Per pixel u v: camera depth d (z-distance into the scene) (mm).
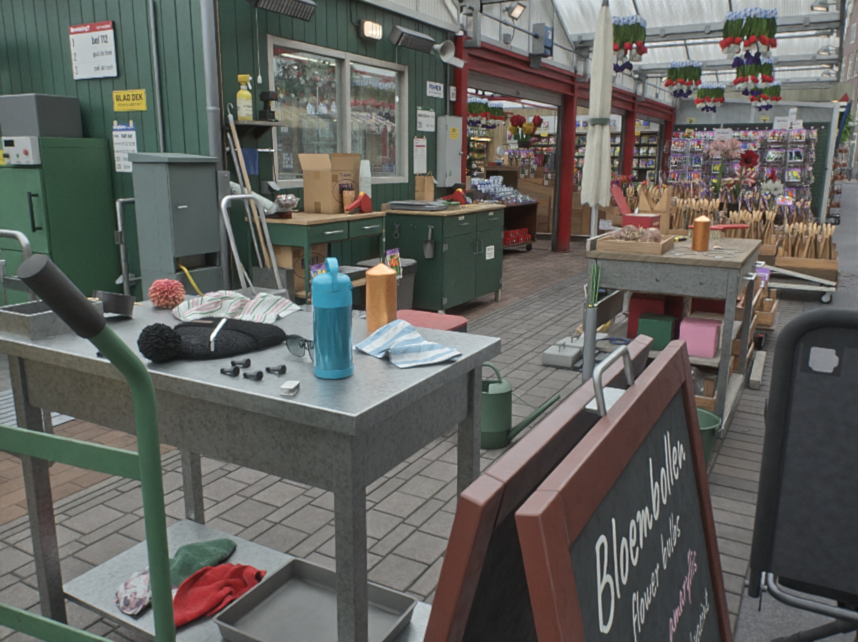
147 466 822
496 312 5866
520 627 921
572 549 586
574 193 10809
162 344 1300
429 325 3104
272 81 4458
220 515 2507
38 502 1626
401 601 1634
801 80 13568
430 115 6216
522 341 4942
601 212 10661
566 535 558
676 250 3053
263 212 3860
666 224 3542
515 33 7518
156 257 3902
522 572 804
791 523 1314
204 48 3901
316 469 1178
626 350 821
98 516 2483
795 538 1320
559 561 540
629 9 8392
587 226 10808
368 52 5314
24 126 4357
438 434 1404
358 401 1123
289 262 4130
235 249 3641
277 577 1722
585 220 10806
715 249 3071
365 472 1162
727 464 2940
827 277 6213
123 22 4270
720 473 2856
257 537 2362
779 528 1328
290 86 9674
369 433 1178
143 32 4202
